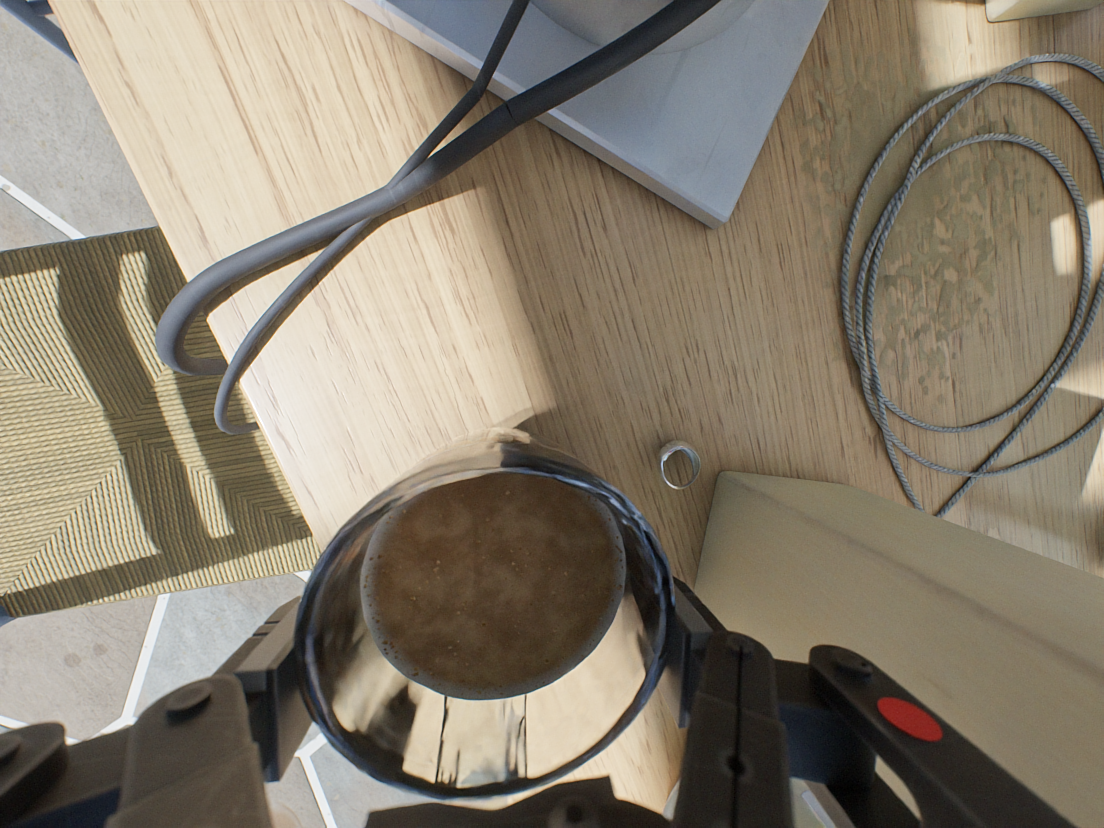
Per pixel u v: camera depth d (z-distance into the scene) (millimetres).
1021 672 75
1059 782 68
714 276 169
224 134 130
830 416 191
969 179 185
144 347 384
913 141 177
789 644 129
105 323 373
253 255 130
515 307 156
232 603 861
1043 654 72
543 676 106
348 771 972
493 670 103
